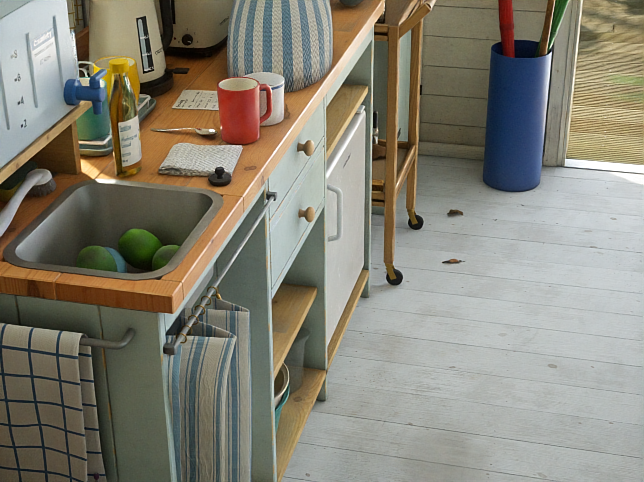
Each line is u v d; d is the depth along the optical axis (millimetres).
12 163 1697
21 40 1692
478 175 4114
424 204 3906
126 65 1908
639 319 3240
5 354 1679
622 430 2790
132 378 1720
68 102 1851
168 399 1735
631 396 2915
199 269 1733
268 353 2305
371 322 3236
